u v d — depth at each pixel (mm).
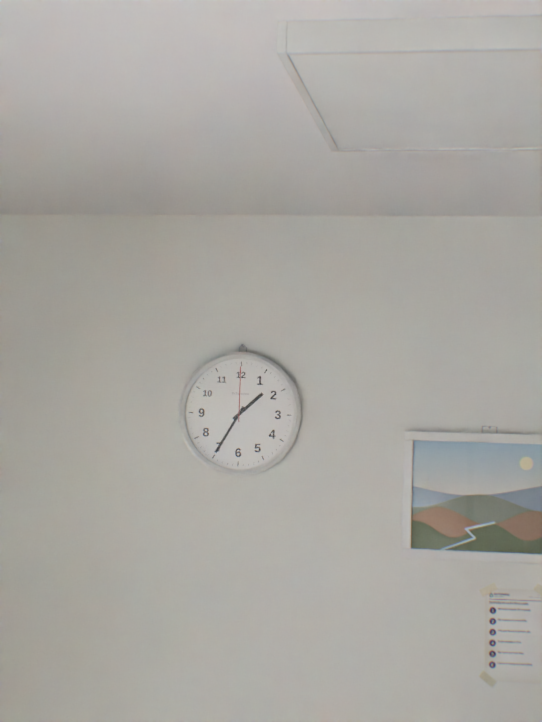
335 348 3356
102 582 3407
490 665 3236
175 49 2059
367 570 3301
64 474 3445
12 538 3454
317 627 3311
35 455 3461
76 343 3466
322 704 3294
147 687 3368
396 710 3264
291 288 3386
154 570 3388
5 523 3460
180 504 3390
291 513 3342
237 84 2238
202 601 3362
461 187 2993
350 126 2318
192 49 2056
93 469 3433
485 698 3233
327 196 3144
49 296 3488
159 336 3432
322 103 2176
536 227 3298
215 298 3416
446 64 1945
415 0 1808
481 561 3259
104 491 3424
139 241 3460
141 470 3413
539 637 3222
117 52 2085
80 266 3480
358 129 2336
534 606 3230
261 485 3360
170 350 3424
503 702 3225
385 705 3270
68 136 2642
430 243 3338
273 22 1918
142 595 3388
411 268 3341
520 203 3150
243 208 3328
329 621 3307
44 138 2666
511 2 1804
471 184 2959
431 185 2983
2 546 3457
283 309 3385
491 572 3253
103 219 3480
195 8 1870
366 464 3322
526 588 3237
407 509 3276
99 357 3453
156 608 3379
